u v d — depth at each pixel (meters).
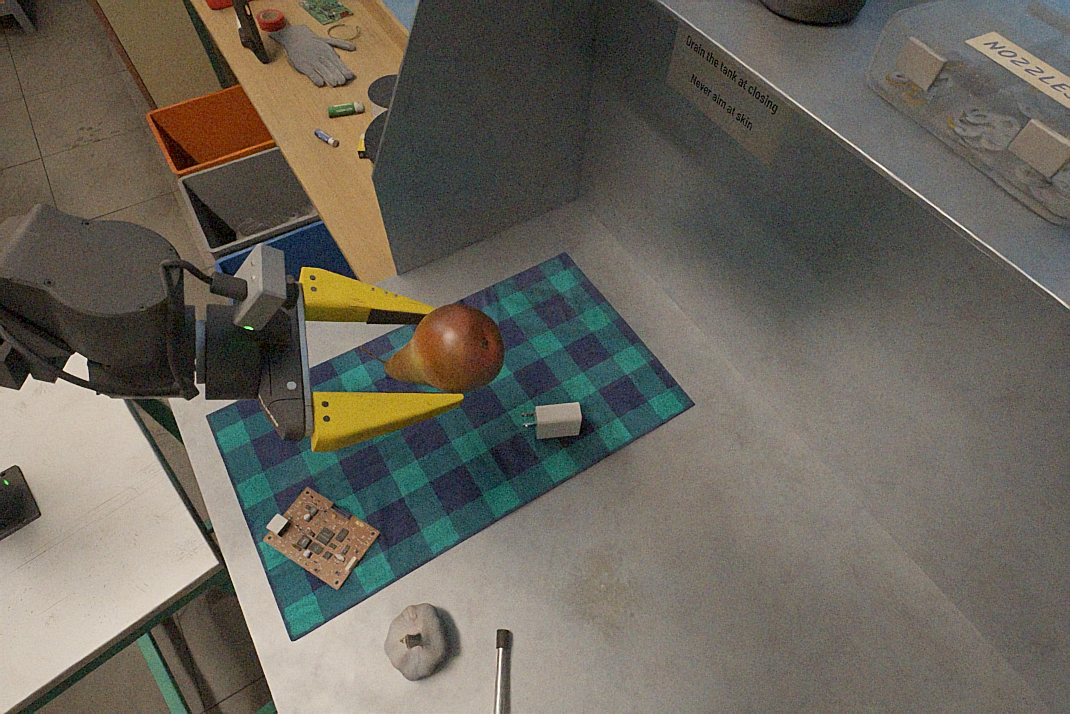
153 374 0.348
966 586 0.562
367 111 1.123
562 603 0.576
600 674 0.545
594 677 0.544
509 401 0.690
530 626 0.565
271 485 0.628
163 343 0.327
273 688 0.531
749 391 0.709
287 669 0.539
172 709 1.134
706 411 0.693
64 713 1.239
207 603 1.359
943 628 0.575
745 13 0.350
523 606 0.574
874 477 0.603
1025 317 0.409
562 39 0.649
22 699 0.579
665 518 0.624
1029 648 0.531
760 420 0.689
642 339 0.744
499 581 0.585
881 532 0.624
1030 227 0.263
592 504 0.630
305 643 0.551
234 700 1.261
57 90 2.322
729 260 0.646
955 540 0.549
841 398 0.594
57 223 0.293
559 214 0.855
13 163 2.099
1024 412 0.439
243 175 1.694
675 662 0.552
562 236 0.832
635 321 0.758
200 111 1.825
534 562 0.596
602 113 0.727
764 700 0.538
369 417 0.395
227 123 1.894
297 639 0.551
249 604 0.567
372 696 0.530
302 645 0.550
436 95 0.616
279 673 0.537
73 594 0.630
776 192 0.548
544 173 0.792
